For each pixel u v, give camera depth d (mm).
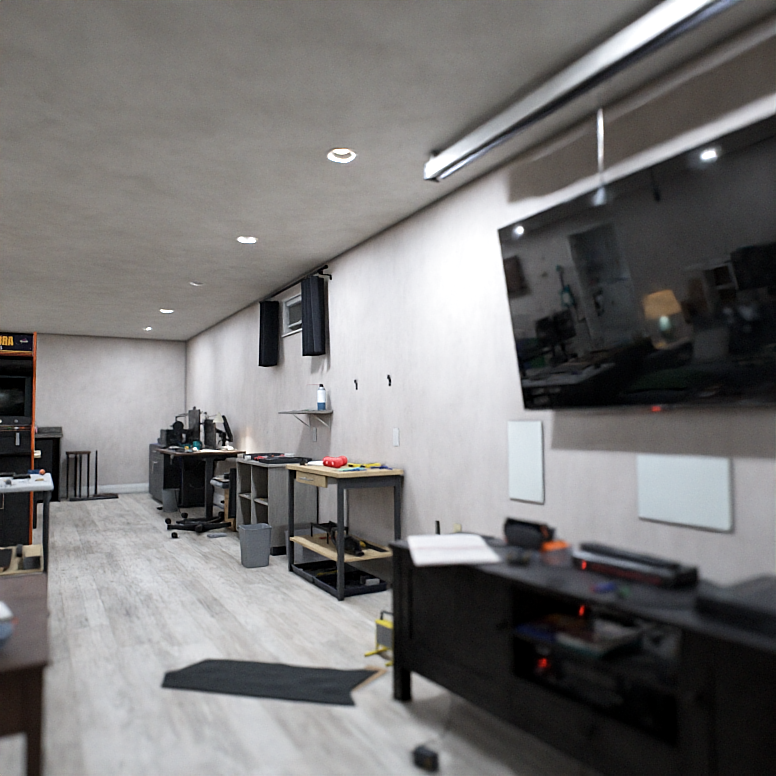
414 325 3898
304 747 2044
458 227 3505
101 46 2163
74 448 9117
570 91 2261
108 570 4520
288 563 4460
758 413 2023
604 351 2415
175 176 3312
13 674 1619
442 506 3590
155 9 1972
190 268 5295
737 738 1359
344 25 2059
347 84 2421
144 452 9577
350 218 4023
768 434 1994
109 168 3200
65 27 2058
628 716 1602
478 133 2695
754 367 1925
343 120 2710
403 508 3972
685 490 2237
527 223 2670
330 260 5054
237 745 2060
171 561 4796
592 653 1700
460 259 3482
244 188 3490
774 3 1968
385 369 4214
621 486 2493
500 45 2177
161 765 1944
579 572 1938
